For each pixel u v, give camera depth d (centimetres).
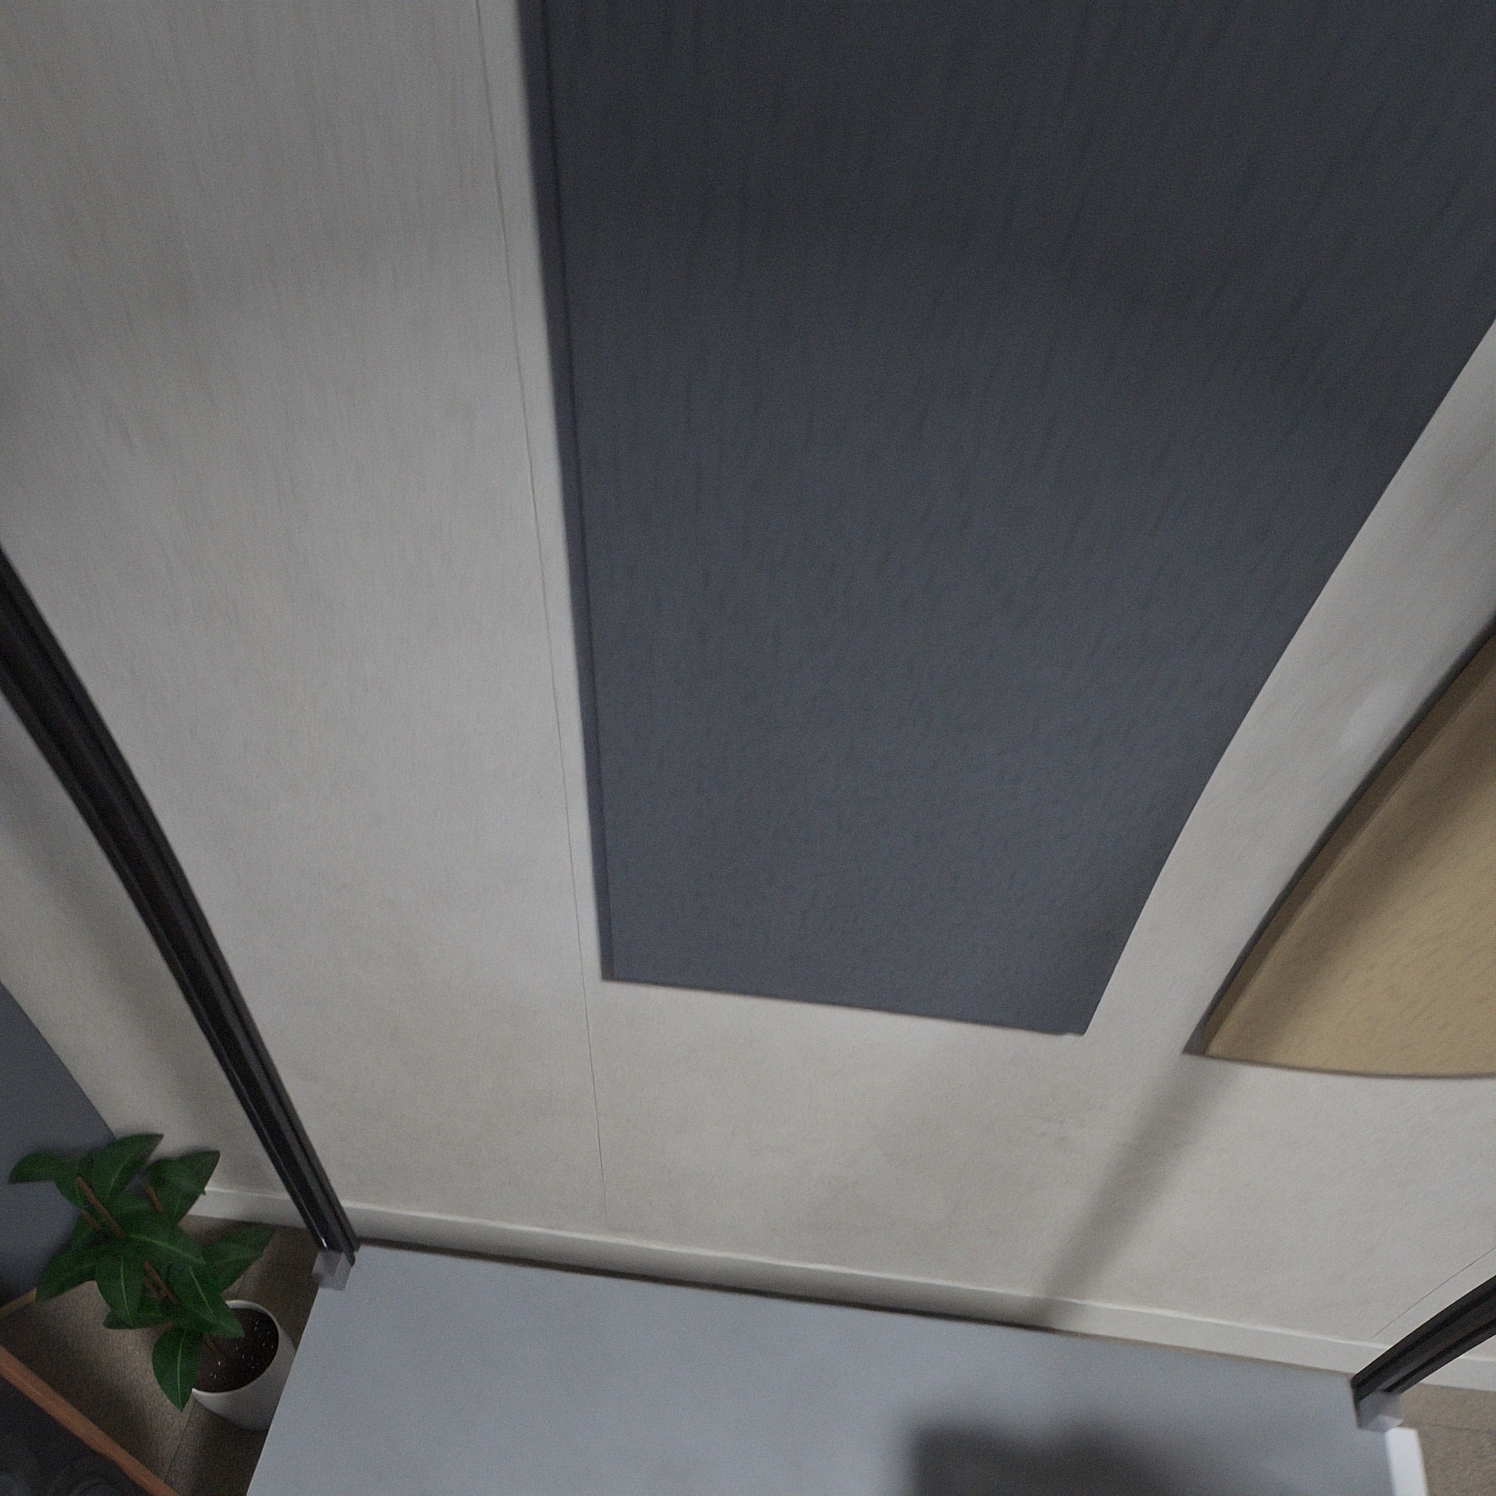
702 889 111.0
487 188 80.5
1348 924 102.6
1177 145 73.7
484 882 119.8
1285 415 78.8
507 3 77.6
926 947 112.9
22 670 54.2
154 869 62.0
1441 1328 85.9
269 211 84.2
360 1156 173.7
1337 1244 151.8
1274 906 106.2
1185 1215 152.6
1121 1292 173.3
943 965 114.7
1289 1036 114.6
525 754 104.2
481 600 93.2
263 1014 145.8
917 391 77.6
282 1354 166.4
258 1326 168.8
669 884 111.1
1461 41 73.6
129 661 105.3
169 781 114.2
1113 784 93.4
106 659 105.9
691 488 81.5
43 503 99.0
